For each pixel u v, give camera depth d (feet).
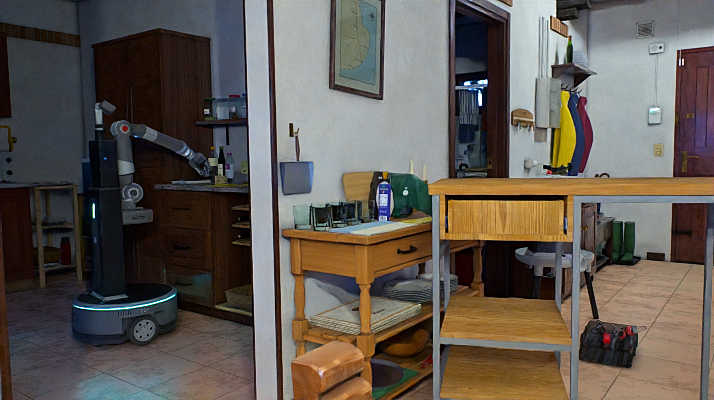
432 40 10.364
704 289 7.108
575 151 16.661
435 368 6.373
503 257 13.532
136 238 14.140
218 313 12.323
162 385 8.745
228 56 13.787
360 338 6.679
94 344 10.448
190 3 14.503
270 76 7.003
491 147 13.470
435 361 6.367
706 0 16.866
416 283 8.795
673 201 5.656
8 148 16.376
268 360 7.401
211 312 12.466
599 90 18.844
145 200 13.827
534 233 5.990
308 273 7.777
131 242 14.289
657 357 9.637
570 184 5.880
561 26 16.397
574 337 5.989
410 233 7.179
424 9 10.087
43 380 9.010
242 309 11.726
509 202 6.025
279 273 7.245
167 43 13.153
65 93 17.641
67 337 11.173
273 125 7.062
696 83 17.221
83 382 8.907
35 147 16.977
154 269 13.812
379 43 8.911
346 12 8.195
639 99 18.142
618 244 18.201
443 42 10.712
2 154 15.158
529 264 11.719
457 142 22.076
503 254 13.525
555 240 5.950
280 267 7.322
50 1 17.176
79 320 10.488
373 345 6.732
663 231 18.006
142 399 8.247
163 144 11.648
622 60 18.358
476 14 12.191
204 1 14.171
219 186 11.721
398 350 8.196
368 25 8.651
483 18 12.491
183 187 12.289
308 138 7.675
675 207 17.743
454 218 6.177
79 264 16.280
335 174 8.183
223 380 8.907
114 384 8.810
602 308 12.706
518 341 6.131
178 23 14.856
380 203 7.868
